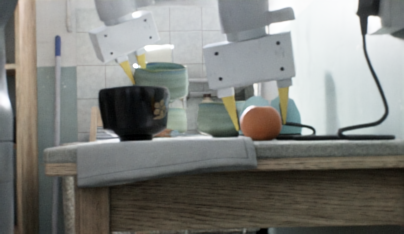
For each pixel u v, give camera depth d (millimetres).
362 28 918
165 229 796
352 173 808
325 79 1359
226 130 1293
